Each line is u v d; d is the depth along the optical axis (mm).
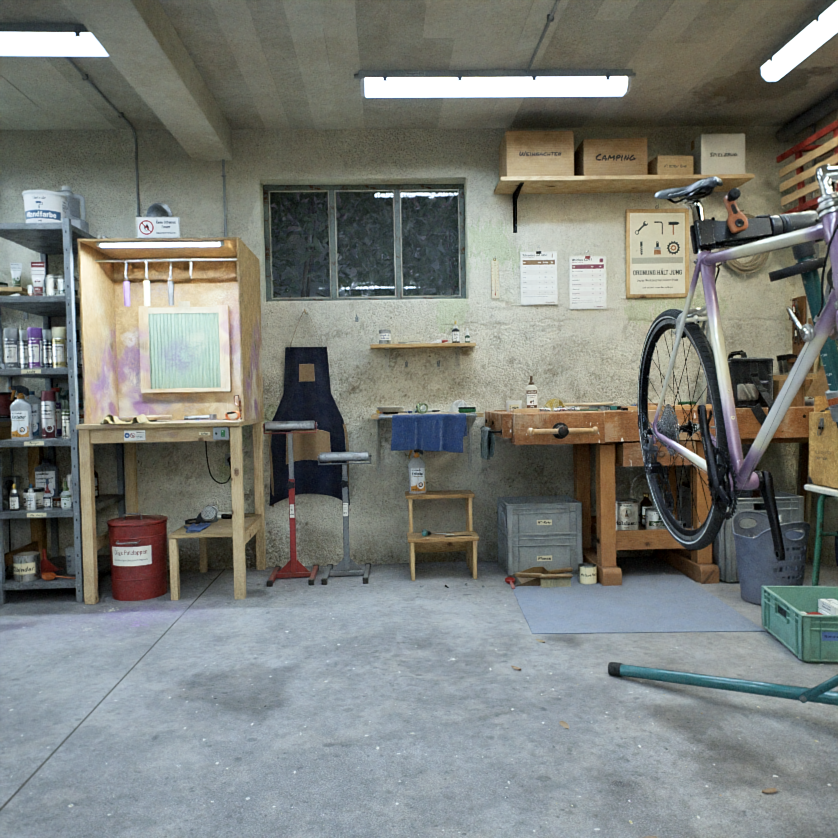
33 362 3520
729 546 3625
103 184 4080
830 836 1577
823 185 1265
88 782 1859
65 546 4138
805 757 1913
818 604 2900
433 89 3409
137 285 3956
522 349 4204
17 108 3761
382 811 1699
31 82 3462
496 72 3410
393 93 3417
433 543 4119
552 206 4185
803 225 1792
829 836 1577
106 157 4075
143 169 4086
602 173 3934
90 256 3639
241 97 3670
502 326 4196
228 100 3704
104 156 4074
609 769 1868
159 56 2858
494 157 4162
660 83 3605
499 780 1824
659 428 2108
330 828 1636
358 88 3589
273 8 2845
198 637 2971
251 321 3831
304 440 4137
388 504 4204
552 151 3913
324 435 4136
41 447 4072
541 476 4236
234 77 3442
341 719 2186
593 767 1879
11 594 3713
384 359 4178
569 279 4203
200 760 1957
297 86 3554
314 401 4132
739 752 1944
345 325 4161
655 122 4122
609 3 2859
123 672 2606
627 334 4228
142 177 4088
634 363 4234
